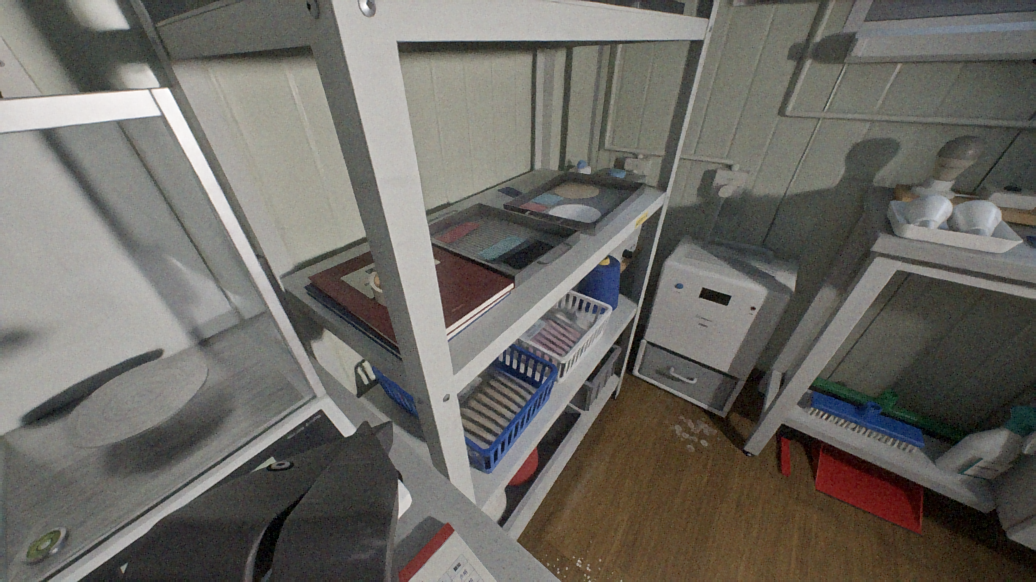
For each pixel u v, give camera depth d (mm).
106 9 367
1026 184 758
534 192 843
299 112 538
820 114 894
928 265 659
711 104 1038
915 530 935
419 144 729
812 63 872
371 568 59
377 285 484
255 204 514
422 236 274
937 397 1028
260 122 504
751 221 1115
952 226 643
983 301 879
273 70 495
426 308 307
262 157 520
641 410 1278
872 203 796
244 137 495
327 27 185
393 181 237
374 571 59
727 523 966
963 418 1013
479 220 750
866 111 853
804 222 1031
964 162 701
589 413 1139
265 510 66
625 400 1317
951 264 617
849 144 898
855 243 928
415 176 249
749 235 1138
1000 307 866
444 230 713
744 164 1057
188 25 308
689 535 946
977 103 748
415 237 269
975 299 886
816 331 1146
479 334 443
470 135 834
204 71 440
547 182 878
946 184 735
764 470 1082
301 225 598
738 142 1041
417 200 258
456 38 241
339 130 226
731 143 1053
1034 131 721
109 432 249
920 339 991
